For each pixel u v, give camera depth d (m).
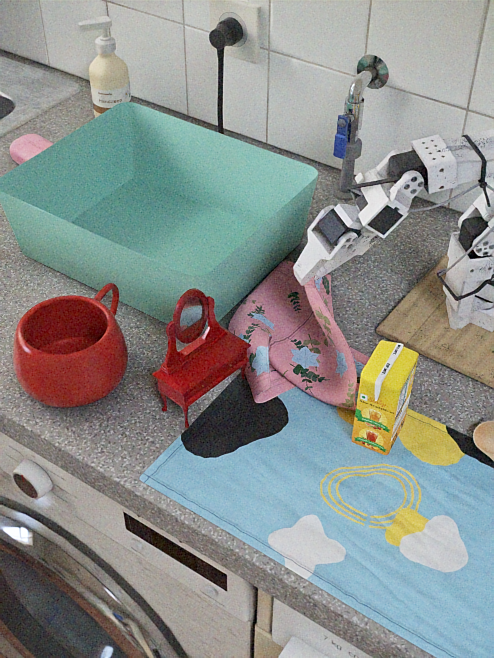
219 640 1.020
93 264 1.028
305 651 0.880
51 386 0.894
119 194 1.221
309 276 0.915
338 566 0.790
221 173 1.164
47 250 1.072
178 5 1.268
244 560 0.802
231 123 1.341
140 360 0.984
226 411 0.927
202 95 1.342
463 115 1.107
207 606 0.983
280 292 1.061
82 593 1.071
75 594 1.077
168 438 0.901
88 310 0.959
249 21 1.204
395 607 0.761
